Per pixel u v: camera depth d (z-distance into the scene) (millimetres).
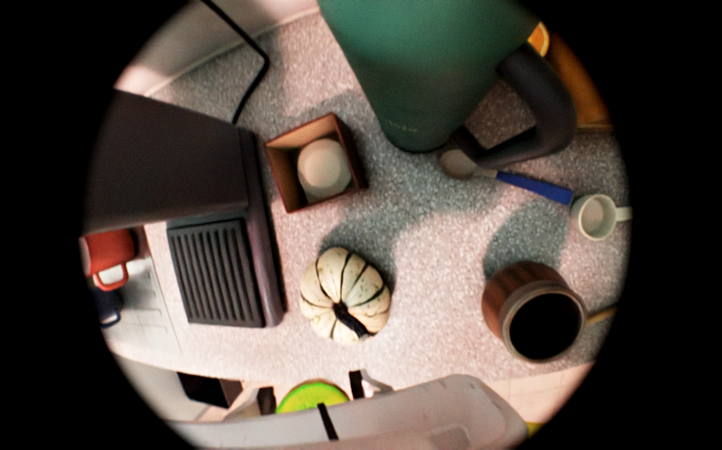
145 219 166
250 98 311
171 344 415
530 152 108
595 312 247
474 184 264
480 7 57
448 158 262
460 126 199
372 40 74
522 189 253
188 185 204
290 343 349
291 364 354
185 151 203
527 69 75
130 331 449
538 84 75
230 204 257
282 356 356
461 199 269
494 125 251
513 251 263
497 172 249
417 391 127
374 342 318
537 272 200
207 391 1153
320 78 286
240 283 302
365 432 103
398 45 72
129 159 153
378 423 107
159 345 426
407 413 111
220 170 245
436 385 129
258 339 362
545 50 190
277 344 355
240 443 98
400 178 281
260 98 308
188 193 204
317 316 255
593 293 246
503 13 59
